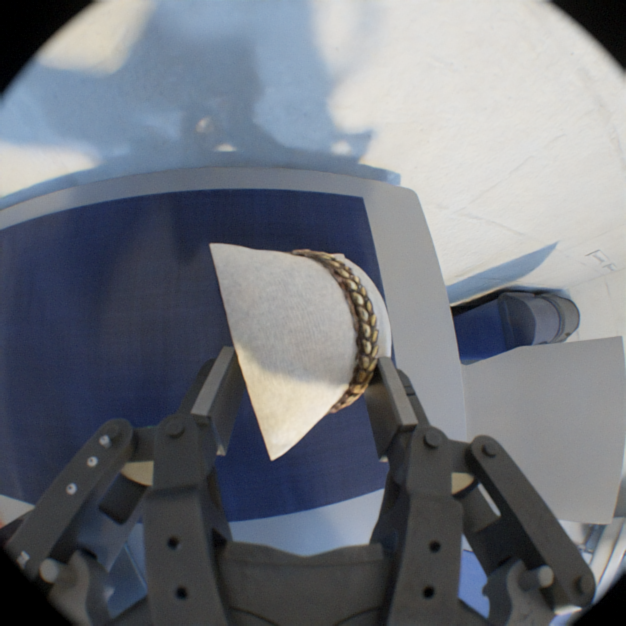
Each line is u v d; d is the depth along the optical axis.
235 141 0.146
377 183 0.168
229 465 0.100
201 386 0.073
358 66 0.096
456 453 0.057
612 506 0.140
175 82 0.085
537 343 0.645
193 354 0.107
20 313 0.074
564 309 0.725
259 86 0.105
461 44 0.070
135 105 0.088
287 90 0.111
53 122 0.063
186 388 0.102
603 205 0.199
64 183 0.115
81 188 0.100
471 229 0.319
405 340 0.143
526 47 0.055
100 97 0.070
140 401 0.093
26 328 0.075
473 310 0.872
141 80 0.073
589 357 0.245
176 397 0.100
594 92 0.058
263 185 0.139
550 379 0.313
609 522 0.131
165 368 0.101
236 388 0.085
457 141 0.156
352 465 0.117
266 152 0.164
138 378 0.096
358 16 0.062
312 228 0.140
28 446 0.061
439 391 0.143
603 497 0.164
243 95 0.109
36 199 0.085
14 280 0.074
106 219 0.103
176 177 0.123
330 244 0.141
